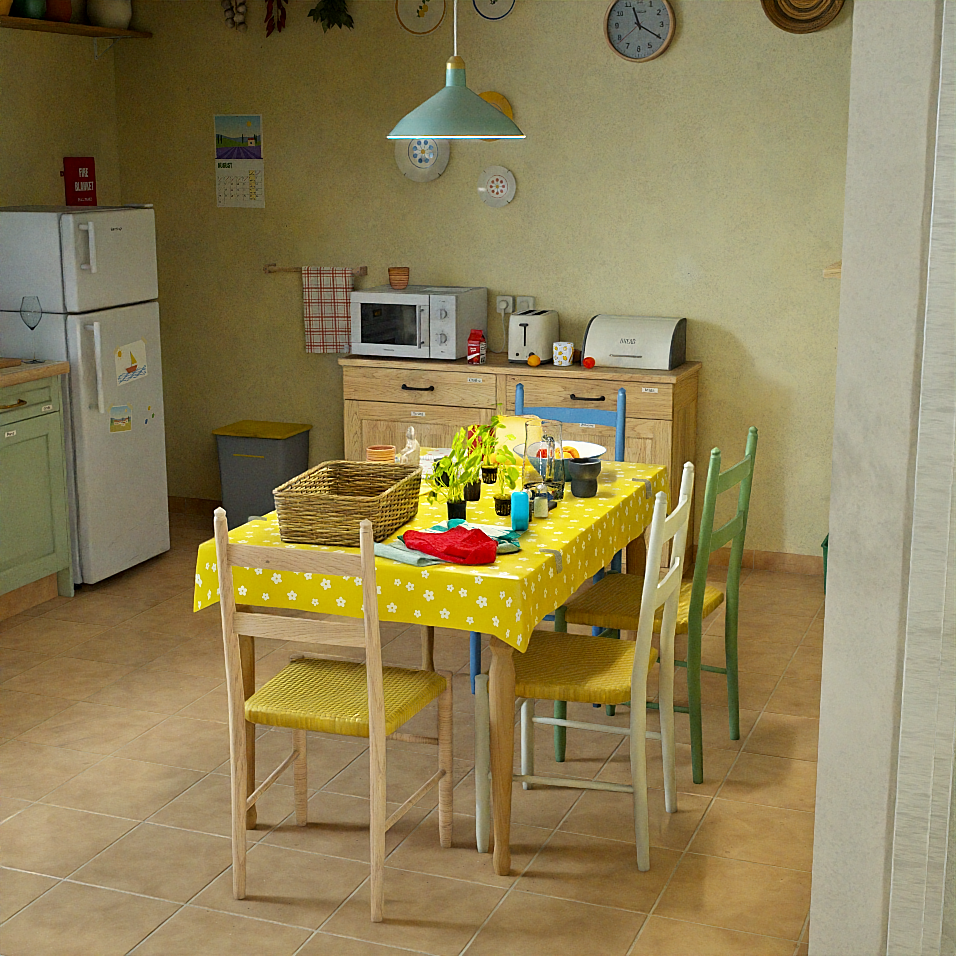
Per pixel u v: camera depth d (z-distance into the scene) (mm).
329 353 6675
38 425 5537
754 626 5436
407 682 3590
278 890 3522
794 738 4414
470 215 6310
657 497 3411
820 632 5368
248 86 6560
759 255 5912
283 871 3614
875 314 2437
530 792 4050
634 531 4211
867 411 2472
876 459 2482
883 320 2434
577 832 3815
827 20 5596
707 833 3808
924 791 2551
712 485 3915
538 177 6172
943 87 2322
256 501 6594
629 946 3273
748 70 5788
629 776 4151
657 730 4476
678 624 4040
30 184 6296
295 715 3397
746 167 5863
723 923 3368
